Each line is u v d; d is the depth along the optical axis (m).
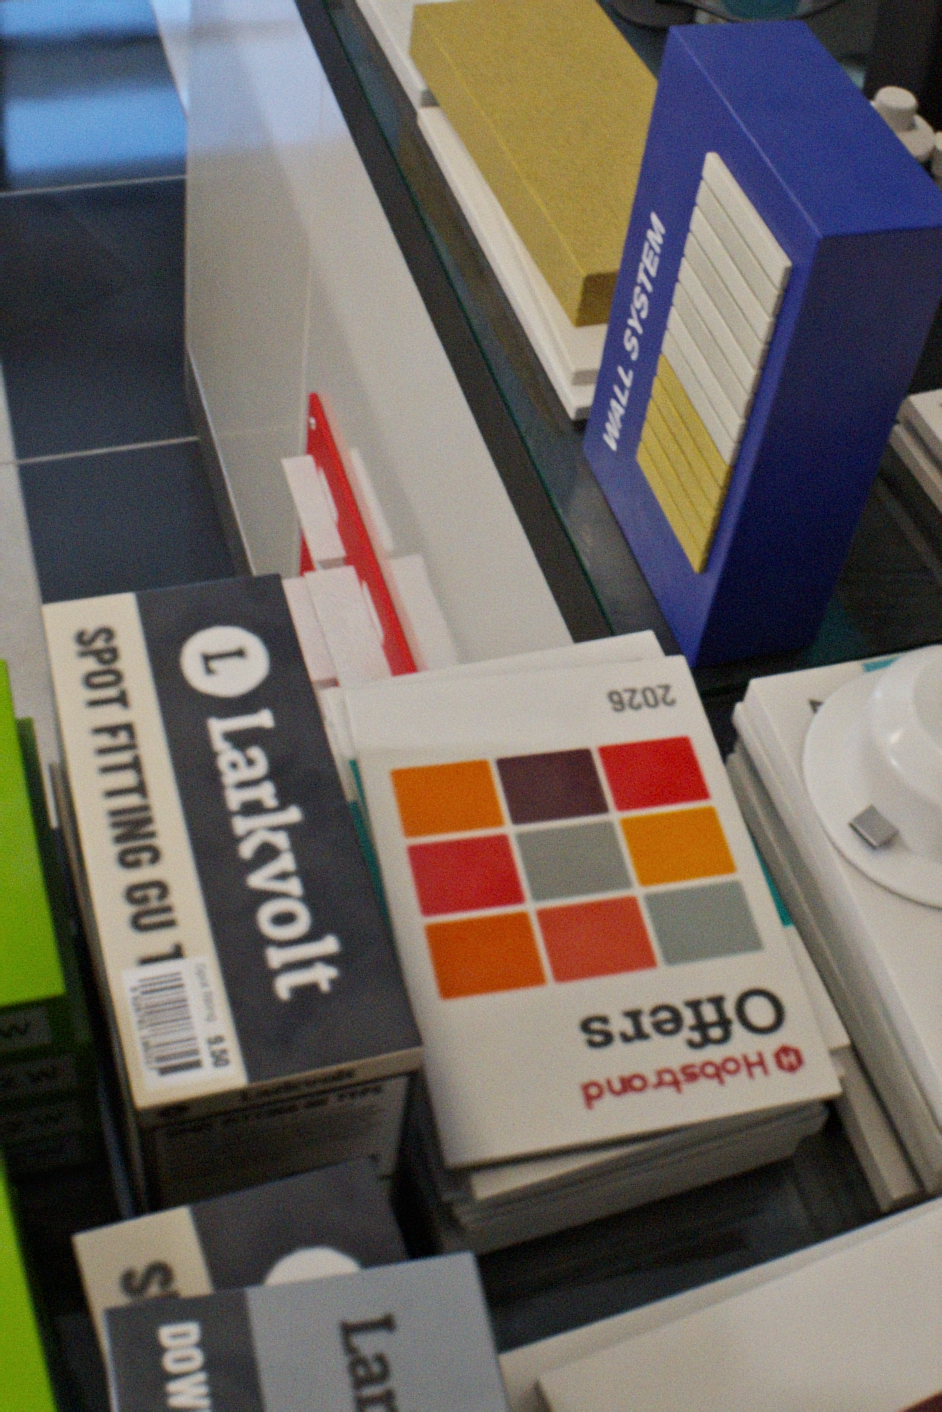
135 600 0.593
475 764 0.698
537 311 1.026
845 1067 0.696
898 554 0.963
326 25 1.266
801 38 0.802
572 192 1.035
